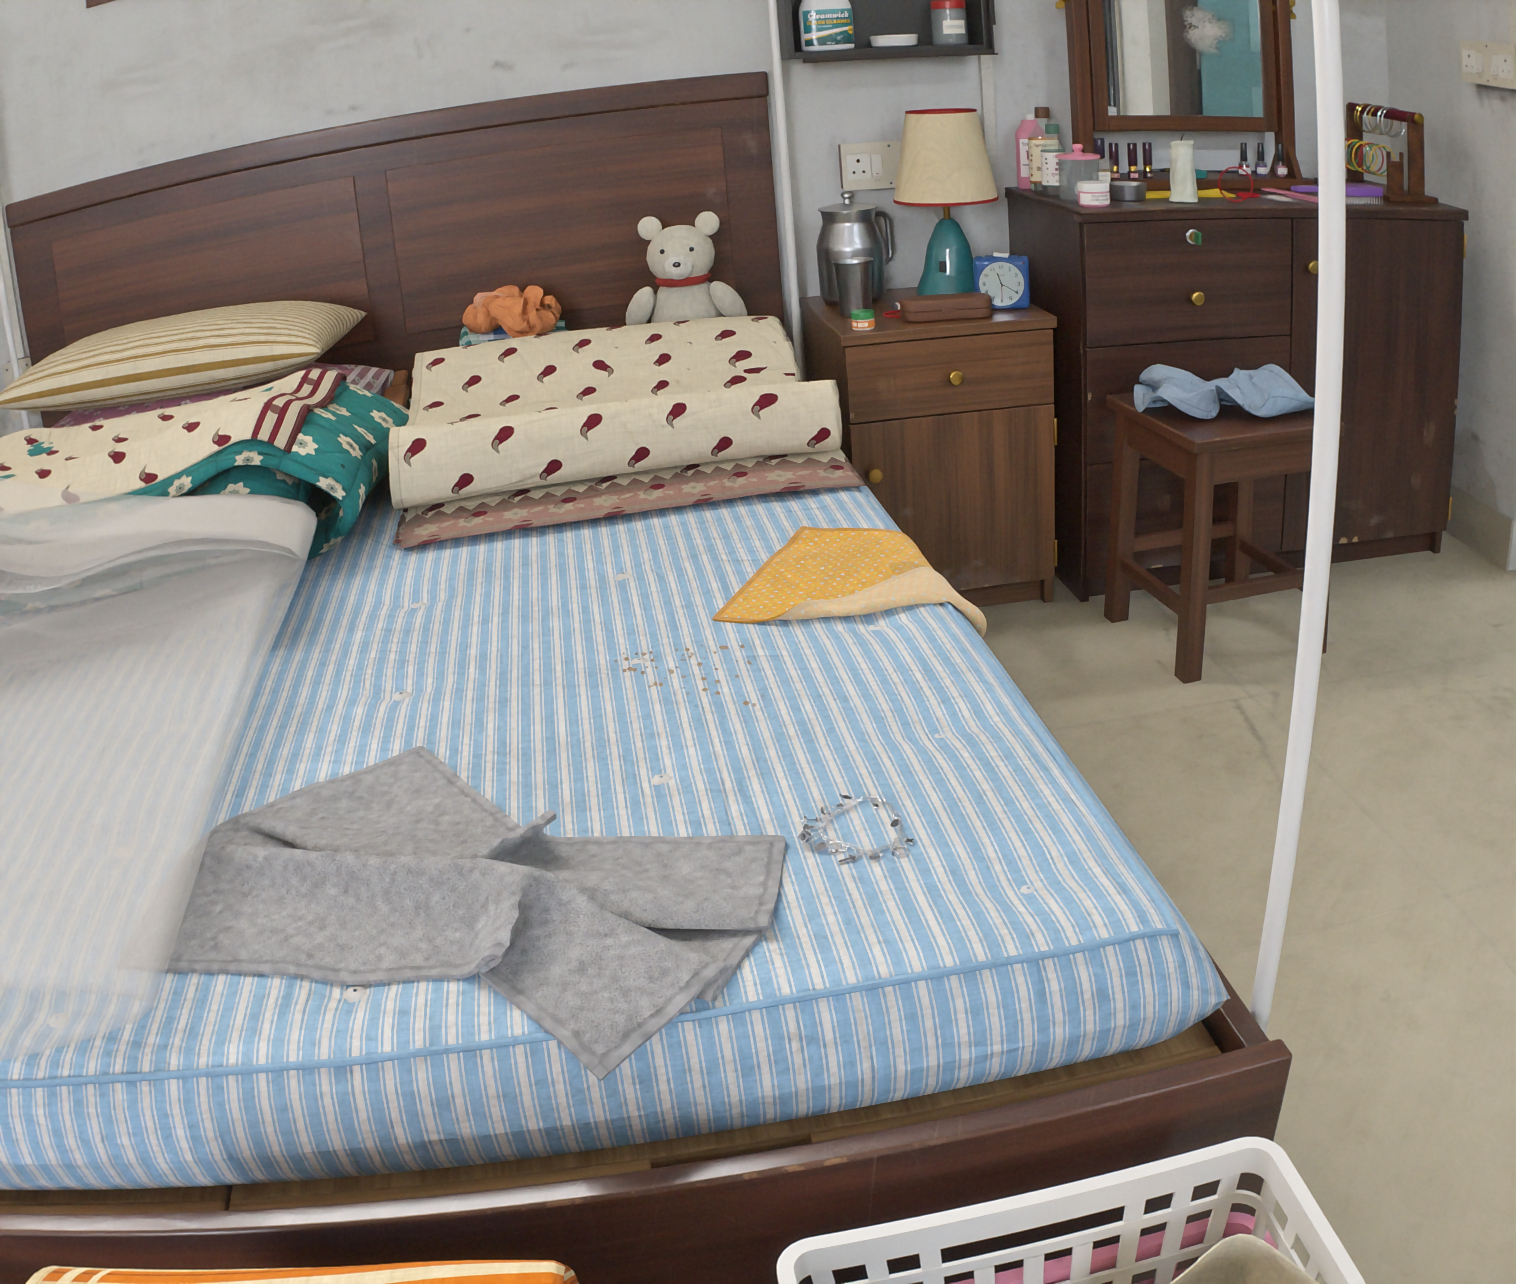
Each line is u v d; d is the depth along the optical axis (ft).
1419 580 8.242
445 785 3.719
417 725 4.085
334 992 2.963
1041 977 2.877
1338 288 2.327
